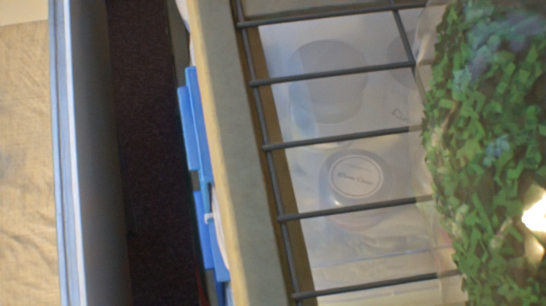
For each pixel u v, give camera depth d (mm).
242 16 712
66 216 1115
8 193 2044
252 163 632
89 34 1640
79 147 1210
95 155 1452
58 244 1089
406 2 733
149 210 2985
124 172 2709
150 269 2868
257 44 719
